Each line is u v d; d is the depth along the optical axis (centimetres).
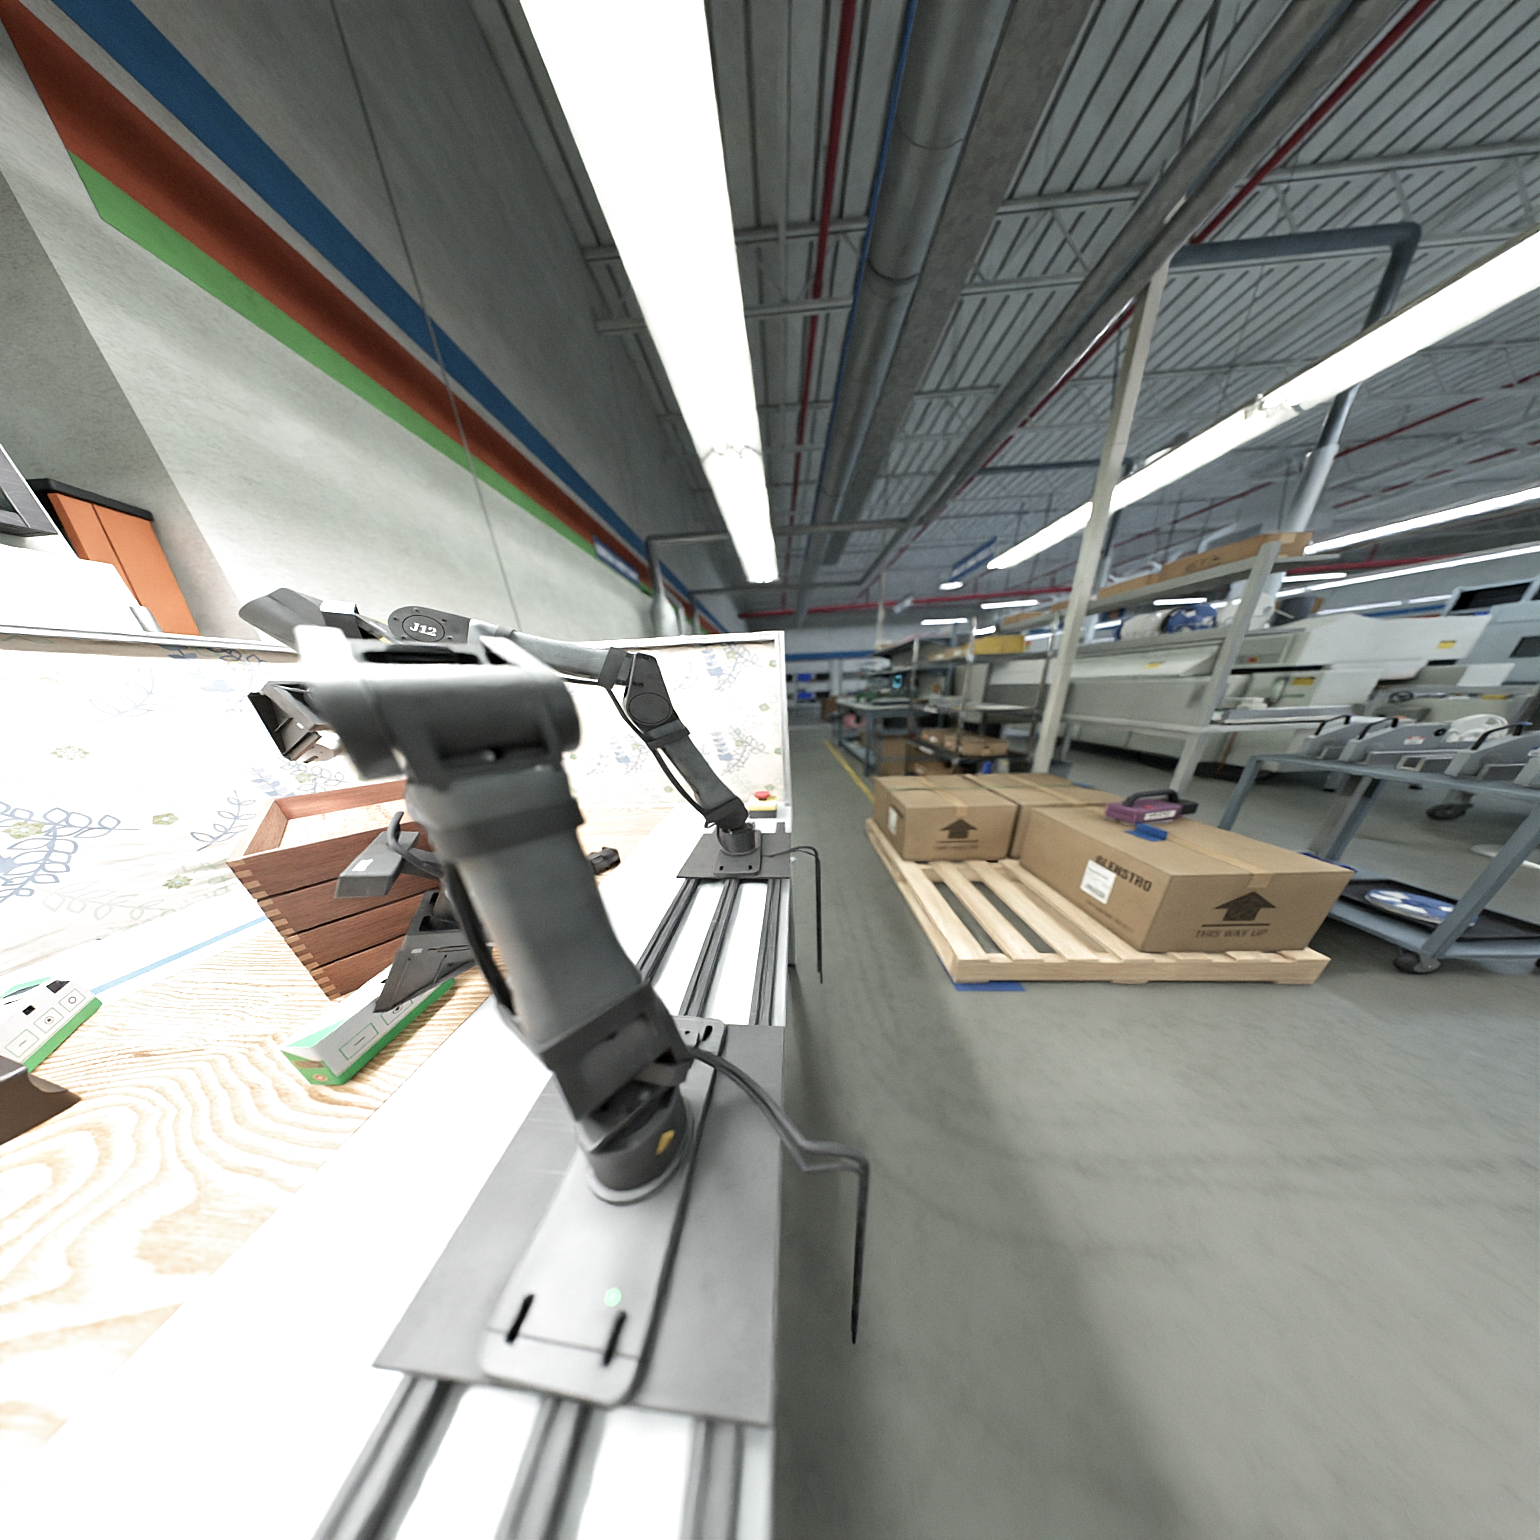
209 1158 26.5
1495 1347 49.4
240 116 98.4
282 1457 15.9
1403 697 230.6
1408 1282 54.9
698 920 51.7
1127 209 274.3
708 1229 20.6
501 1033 35.6
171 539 88.9
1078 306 144.0
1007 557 376.2
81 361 76.7
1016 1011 102.1
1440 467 535.6
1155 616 170.4
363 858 31.6
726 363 141.7
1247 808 240.8
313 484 110.0
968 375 418.3
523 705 16.9
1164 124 232.4
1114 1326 52.3
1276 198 273.4
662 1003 23.6
